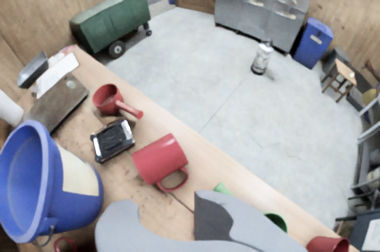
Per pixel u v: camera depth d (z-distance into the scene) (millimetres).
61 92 474
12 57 952
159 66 1867
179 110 1506
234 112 1453
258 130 1340
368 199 743
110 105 395
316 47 1417
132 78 1797
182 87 1654
